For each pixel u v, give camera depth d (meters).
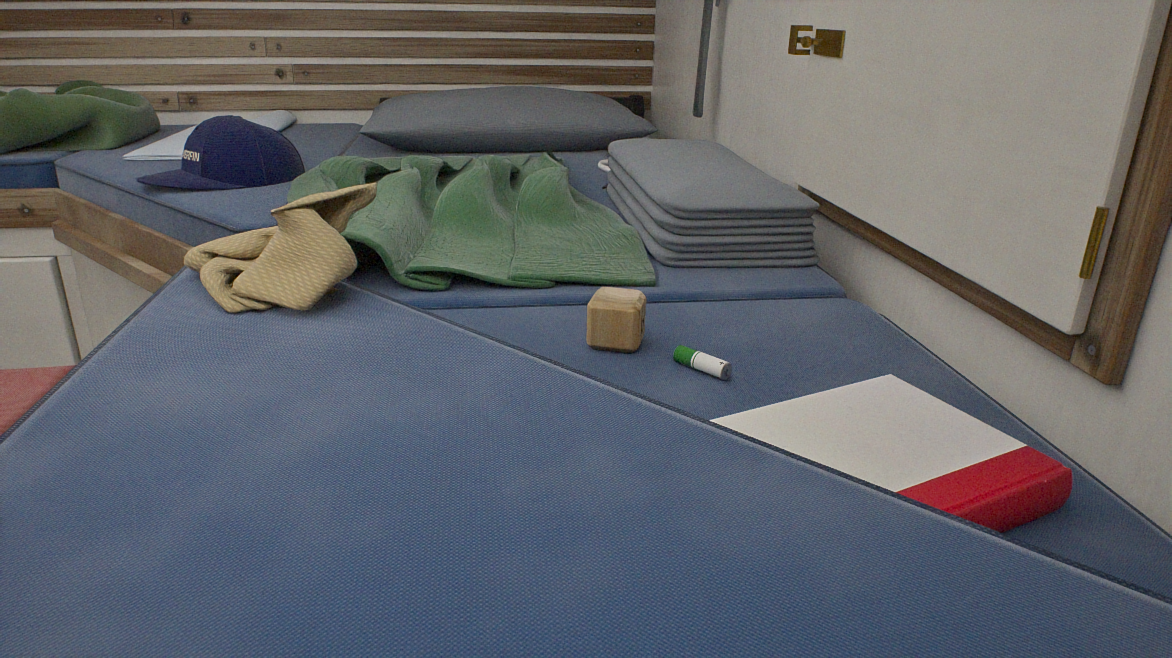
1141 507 0.533
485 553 0.244
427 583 0.230
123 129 1.531
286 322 0.416
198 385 0.346
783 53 1.139
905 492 0.423
